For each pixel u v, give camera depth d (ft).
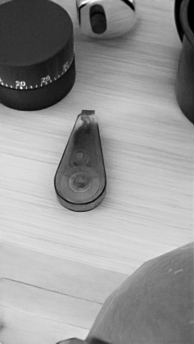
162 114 1.168
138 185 1.081
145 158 1.112
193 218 1.044
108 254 1.008
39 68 1.047
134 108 1.176
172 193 1.072
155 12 1.329
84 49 1.264
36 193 1.073
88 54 1.255
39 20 1.088
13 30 1.075
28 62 1.029
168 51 1.261
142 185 1.081
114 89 1.202
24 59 1.034
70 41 1.070
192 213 1.050
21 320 2.157
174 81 1.215
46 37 1.063
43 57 1.036
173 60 1.247
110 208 1.056
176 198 1.066
